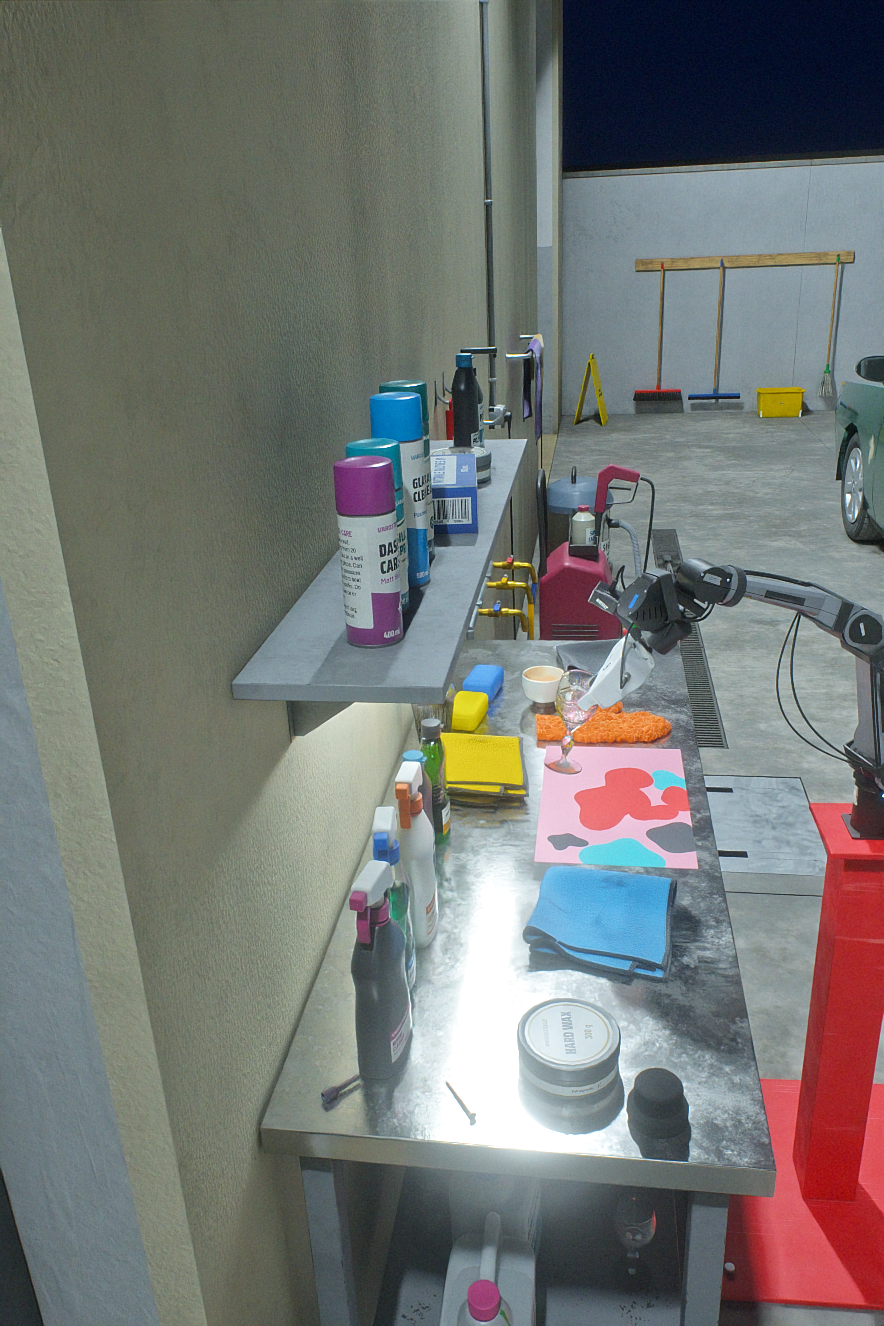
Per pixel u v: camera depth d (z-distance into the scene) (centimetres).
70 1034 90.3
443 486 152.6
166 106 88.8
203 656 99.1
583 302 1020.1
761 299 996.4
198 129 95.9
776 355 1013.7
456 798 180.2
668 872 158.7
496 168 367.3
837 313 991.7
